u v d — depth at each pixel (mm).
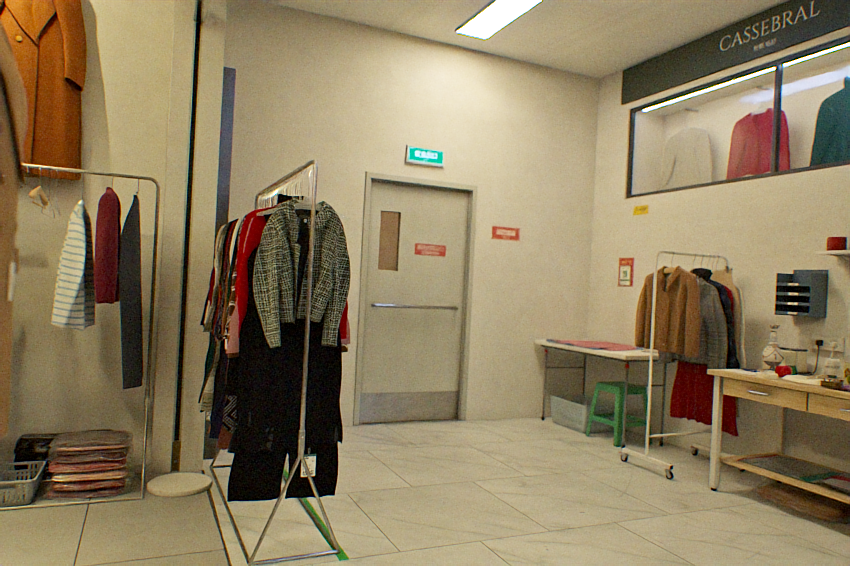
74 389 3643
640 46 5246
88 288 3367
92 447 3186
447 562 2661
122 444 3256
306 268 2698
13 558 2496
